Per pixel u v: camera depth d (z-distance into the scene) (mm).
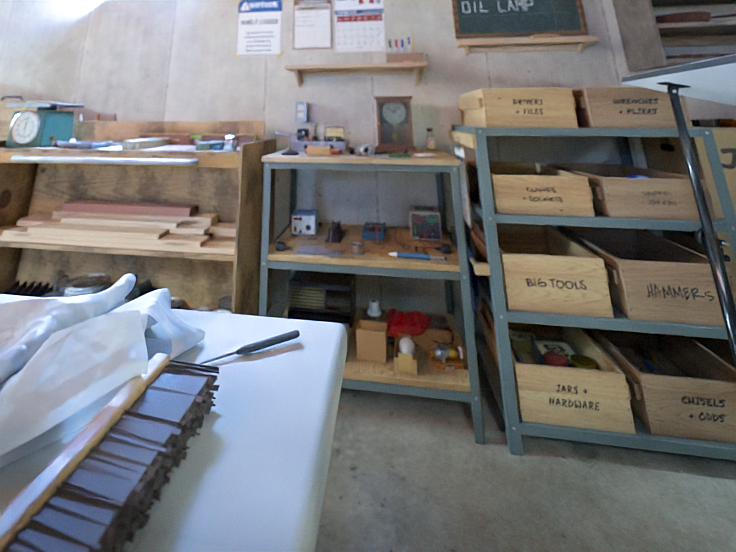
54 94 2492
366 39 2247
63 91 2487
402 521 1027
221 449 340
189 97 2332
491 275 1369
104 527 244
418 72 2060
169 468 312
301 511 287
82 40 2569
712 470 1173
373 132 2099
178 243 1583
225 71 2340
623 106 1462
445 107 2073
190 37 2442
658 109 1441
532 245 1789
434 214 1724
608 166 1825
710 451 1157
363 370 1399
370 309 1745
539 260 1373
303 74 2241
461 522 1024
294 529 274
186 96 2337
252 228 1712
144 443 306
